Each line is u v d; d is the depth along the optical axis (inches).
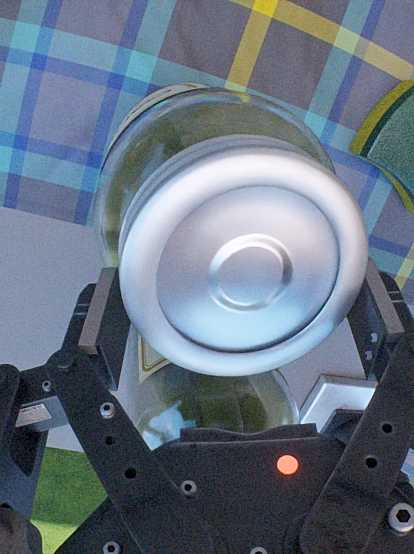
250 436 3.46
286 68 9.99
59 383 3.88
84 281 11.84
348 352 15.06
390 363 3.87
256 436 3.45
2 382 3.82
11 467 3.46
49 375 3.96
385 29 9.82
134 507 2.71
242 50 9.61
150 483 2.88
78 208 10.78
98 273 11.80
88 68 9.19
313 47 9.83
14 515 3.07
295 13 9.34
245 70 9.87
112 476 2.93
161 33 9.11
